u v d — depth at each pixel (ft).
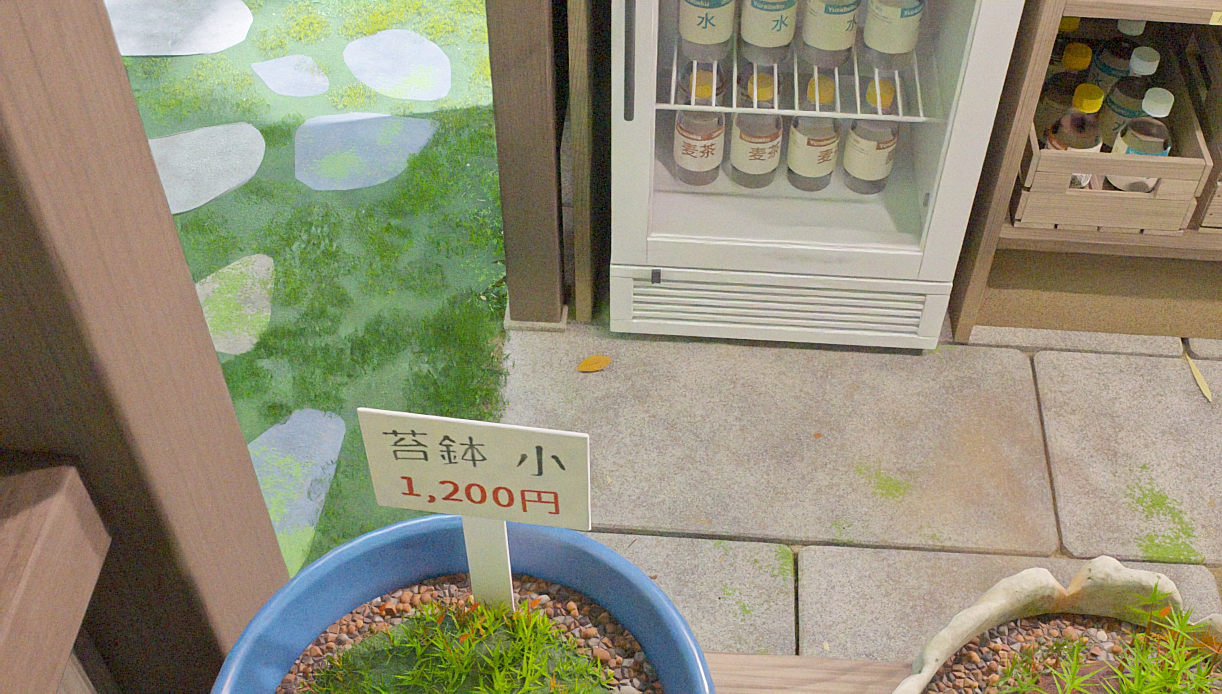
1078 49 5.535
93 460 1.396
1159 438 5.734
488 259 6.457
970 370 5.991
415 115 7.176
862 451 5.697
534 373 5.989
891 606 5.204
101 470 1.409
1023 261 5.843
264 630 1.073
